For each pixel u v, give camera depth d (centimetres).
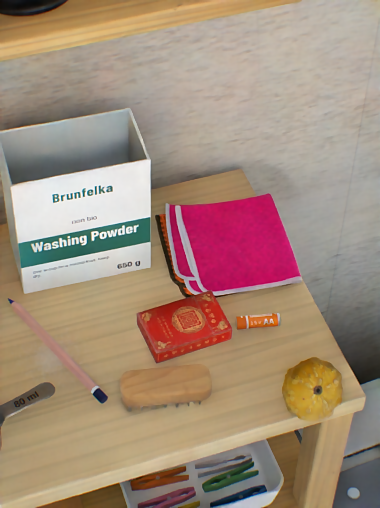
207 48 131.7
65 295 130.0
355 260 171.8
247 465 142.6
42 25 97.7
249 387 122.2
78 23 98.0
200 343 124.6
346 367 124.3
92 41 99.1
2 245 134.8
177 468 142.1
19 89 126.6
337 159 153.7
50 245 125.3
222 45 132.2
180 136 140.4
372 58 142.2
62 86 128.4
